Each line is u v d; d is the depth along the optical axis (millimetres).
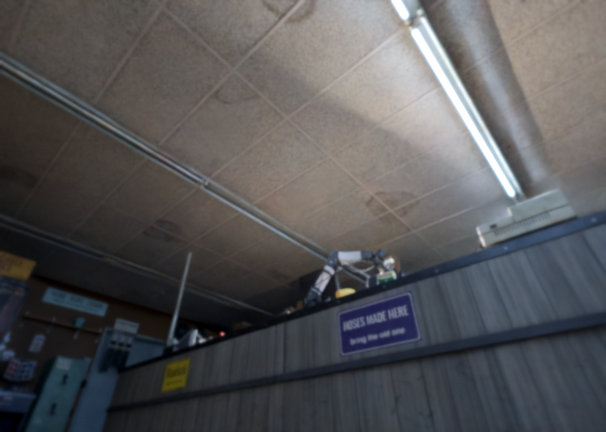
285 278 5427
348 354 1695
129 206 3888
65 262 4994
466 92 2566
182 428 2322
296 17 2220
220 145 3124
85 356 5358
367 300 1770
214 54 2421
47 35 2316
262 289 5778
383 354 1555
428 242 4521
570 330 1140
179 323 6774
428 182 3539
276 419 1815
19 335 4857
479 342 1308
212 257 4864
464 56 2434
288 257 4855
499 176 3385
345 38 2327
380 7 2169
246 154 3223
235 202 3732
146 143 3046
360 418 1505
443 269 1563
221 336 2507
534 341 1204
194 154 3217
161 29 2283
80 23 2252
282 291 5847
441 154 3215
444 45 2370
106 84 2616
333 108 2795
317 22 2242
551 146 3132
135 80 2589
